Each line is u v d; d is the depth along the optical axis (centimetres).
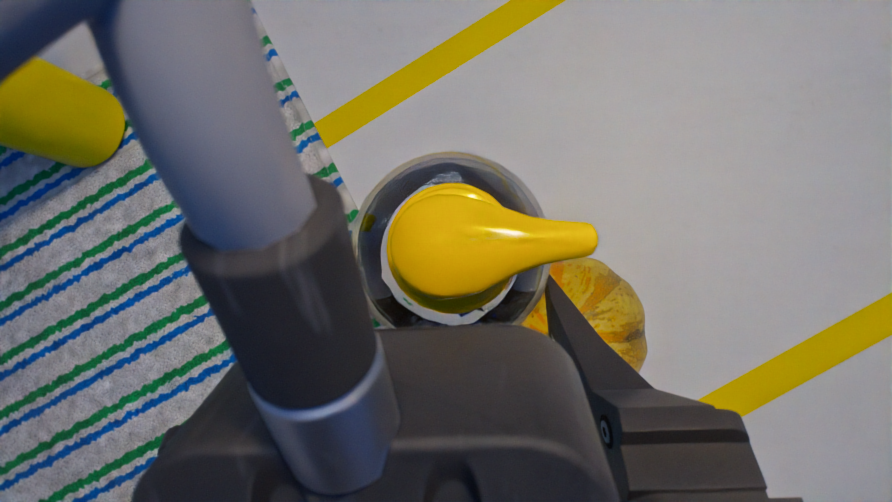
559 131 38.8
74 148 39.6
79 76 44.1
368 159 40.6
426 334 7.4
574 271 31.0
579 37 39.2
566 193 38.4
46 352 42.5
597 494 5.3
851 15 36.7
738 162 37.0
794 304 35.8
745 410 35.6
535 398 5.8
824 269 35.7
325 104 41.4
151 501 5.5
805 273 35.8
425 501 5.5
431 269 10.6
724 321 36.3
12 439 42.3
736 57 37.5
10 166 44.3
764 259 36.2
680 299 36.8
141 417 41.0
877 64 36.3
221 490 5.5
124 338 41.7
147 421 40.9
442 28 40.6
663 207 37.4
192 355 40.8
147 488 5.5
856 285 35.3
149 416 40.9
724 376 36.0
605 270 31.4
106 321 42.0
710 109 37.5
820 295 35.6
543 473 5.2
